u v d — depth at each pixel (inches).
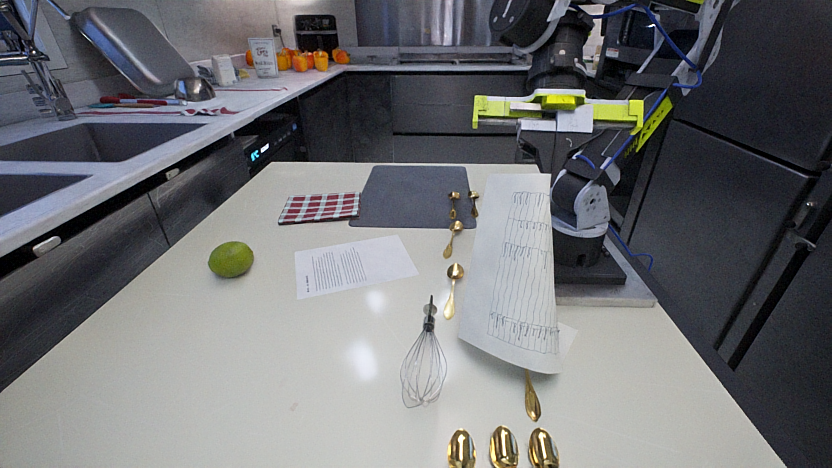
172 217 33.38
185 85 52.27
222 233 30.54
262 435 15.61
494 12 16.00
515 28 14.96
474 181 40.16
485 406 16.74
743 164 41.00
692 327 21.13
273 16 110.81
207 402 16.98
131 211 28.86
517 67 92.59
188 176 35.43
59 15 48.27
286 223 31.78
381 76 95.36
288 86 66.14
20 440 15.48
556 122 16.06
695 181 48.54
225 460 14.73
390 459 14.74
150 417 16.35
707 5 18.65
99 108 49.75
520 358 16.14
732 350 42.02
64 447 15.21
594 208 22.20
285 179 40.92
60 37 48.45
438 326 21.13
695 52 20.16
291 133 64.24
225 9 85.81
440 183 39.51
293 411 16.57
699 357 19.11
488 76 94.18
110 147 44.33
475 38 113.80
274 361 19.01
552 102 15.52
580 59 16.17
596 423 16.01
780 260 36.40
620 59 68.87
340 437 15.52
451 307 22.23
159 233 31.84
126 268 28.49
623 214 66.89
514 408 16.65
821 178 32.68
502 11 15.56
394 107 99.16
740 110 41.54
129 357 19.28
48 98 36.84
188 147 34.63
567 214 24.31
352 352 19.50
